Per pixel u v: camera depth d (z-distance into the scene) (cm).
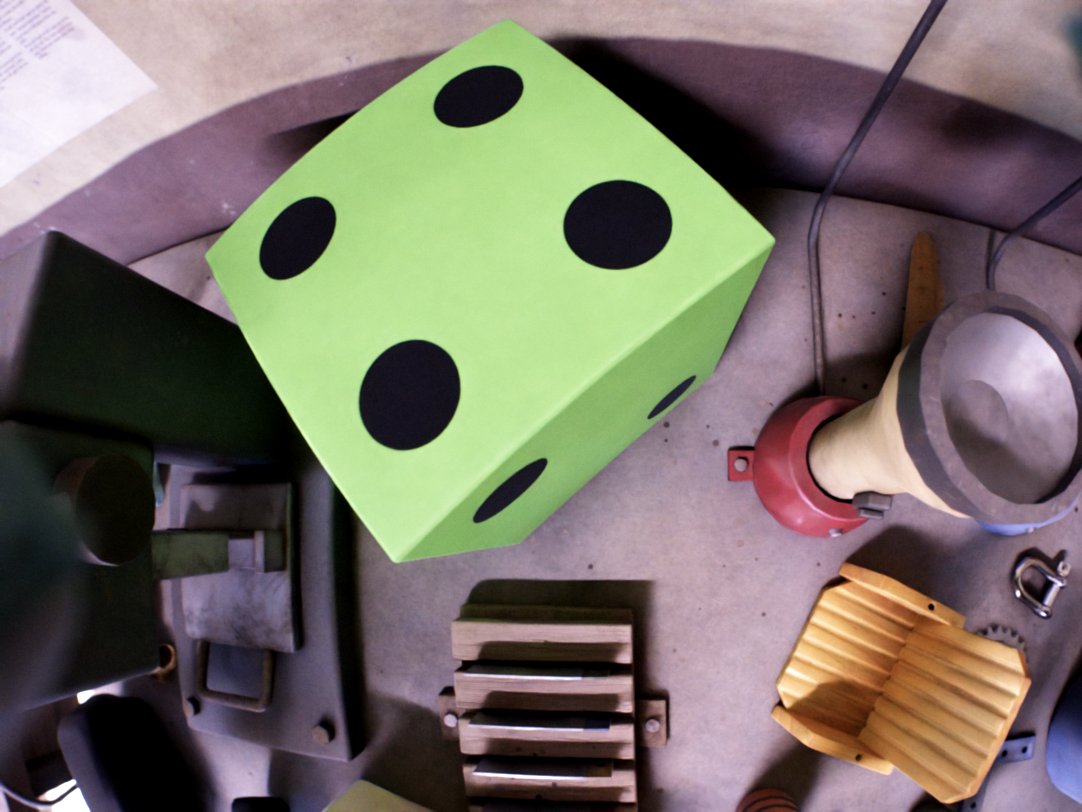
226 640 22.7
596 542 28.2
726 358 29.2
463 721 24.9
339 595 25.1
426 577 27.2
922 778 23.4
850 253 30.1
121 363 11.7
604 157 13.6
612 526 28.3
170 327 14.2
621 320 13.6
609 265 13.6
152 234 22.9
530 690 25.3
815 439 24.7
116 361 11.4
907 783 29.9
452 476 13.1
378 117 12.9
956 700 24.0
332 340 12.7
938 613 26.6
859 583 28.8
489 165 13.3
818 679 28.5
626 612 27.1
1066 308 32.0
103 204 16.9
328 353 12.7
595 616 26.9
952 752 22.6
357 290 12.8
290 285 12.5
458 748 27.1
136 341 12.4
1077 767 27.0
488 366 13.2
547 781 25.3
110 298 10.4
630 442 27.7
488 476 13.3
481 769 23.8
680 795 28.4
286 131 19.2
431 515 13.0
